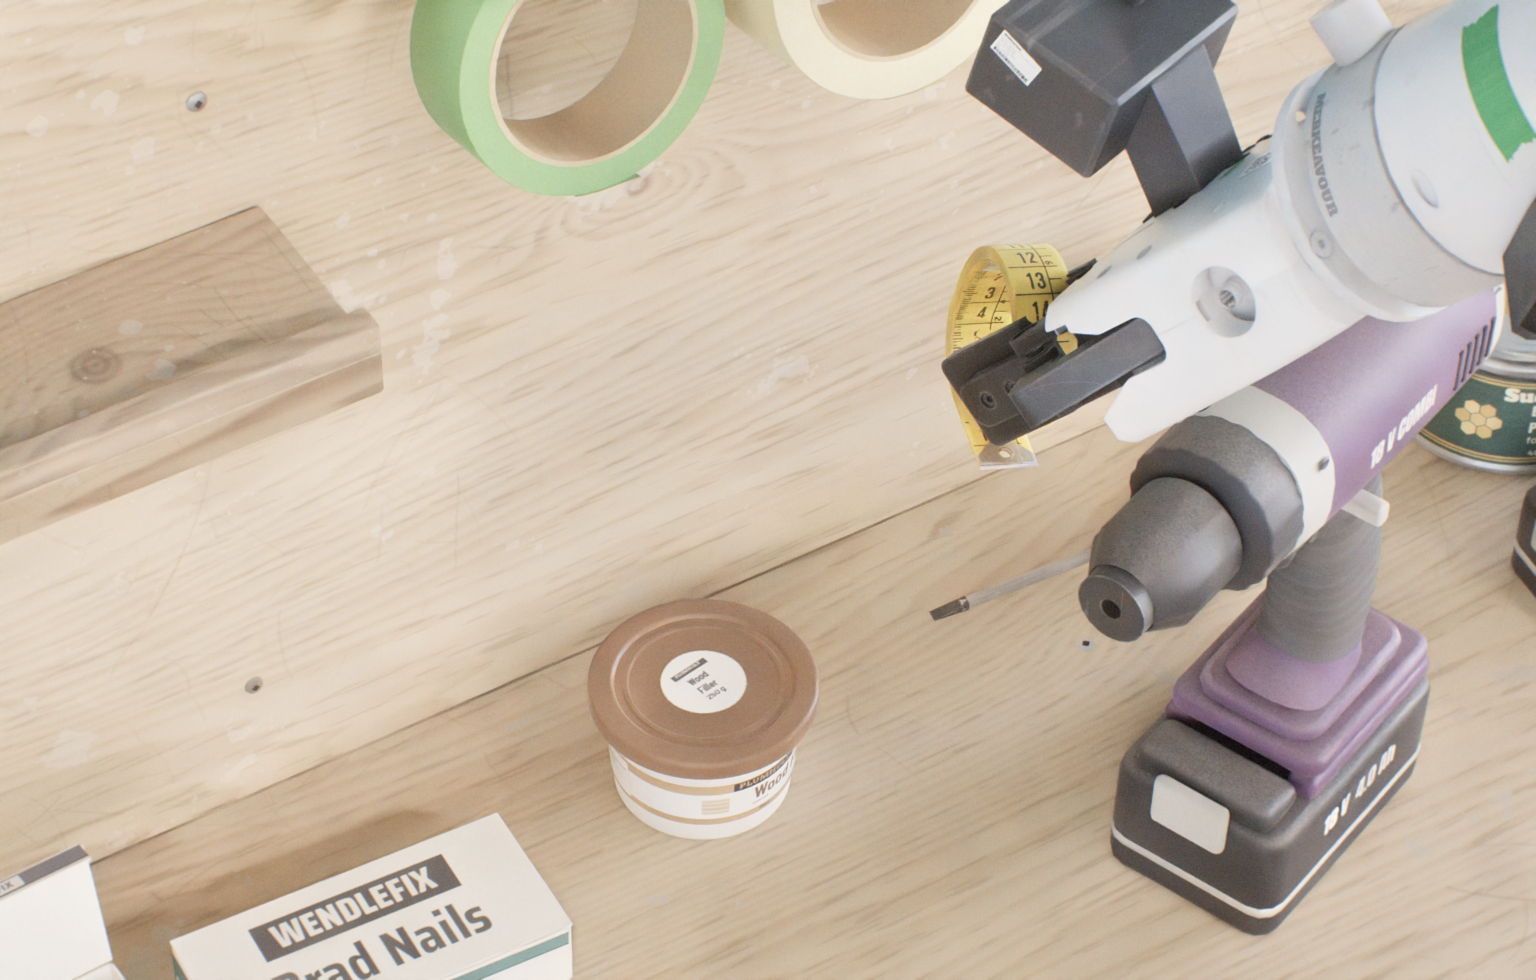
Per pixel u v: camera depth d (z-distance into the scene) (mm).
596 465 1532
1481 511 1665
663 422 1538
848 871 1516
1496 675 1596
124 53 1276
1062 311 1132
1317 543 1421
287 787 1543
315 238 1375
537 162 1321
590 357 1492
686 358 1522
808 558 1639
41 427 1267
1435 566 1641
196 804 1524
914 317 1583
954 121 1523
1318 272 1077
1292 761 1464
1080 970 1483
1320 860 1500
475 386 1466
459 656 1557
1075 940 1493
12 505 1244
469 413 1474
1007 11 1113
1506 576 1637
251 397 1274
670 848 1523
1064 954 1488
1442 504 1668
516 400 1483
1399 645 1504
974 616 1616
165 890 1503
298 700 1519
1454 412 1669
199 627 1463
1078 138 1114
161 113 1300
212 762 1514
